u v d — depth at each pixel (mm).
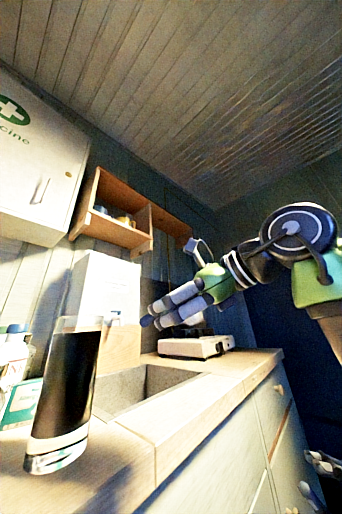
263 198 2183
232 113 1247
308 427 1335
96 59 859
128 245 952
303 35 910
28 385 265
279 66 1028
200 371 466
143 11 744
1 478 158
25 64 833
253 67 1005
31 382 268
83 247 795
